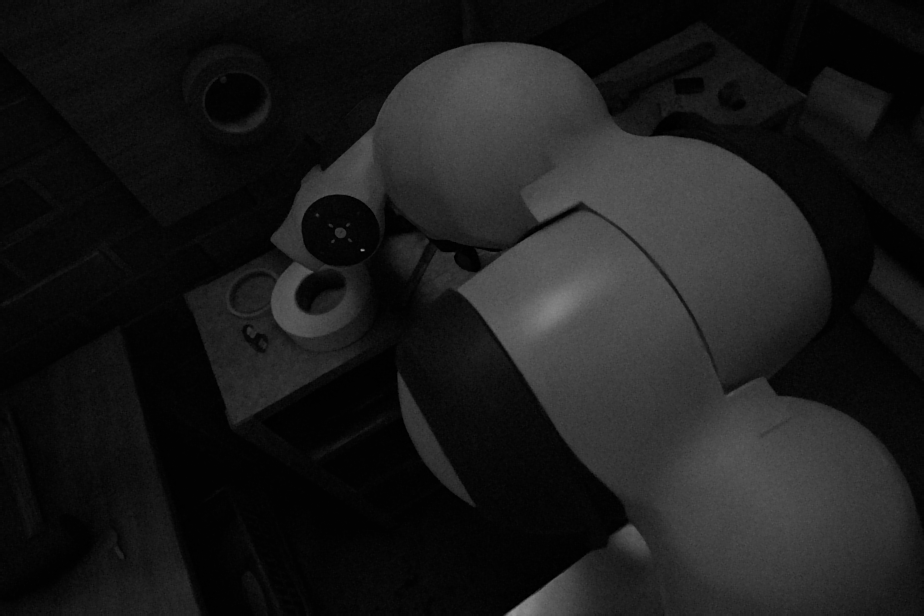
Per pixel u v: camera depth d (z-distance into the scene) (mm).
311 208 532
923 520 1426
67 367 967
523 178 259
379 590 1545
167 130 788
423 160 276
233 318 990
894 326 1561
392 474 1347
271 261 1039
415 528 1610
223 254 1029
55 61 656
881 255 1567
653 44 1193
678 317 217
